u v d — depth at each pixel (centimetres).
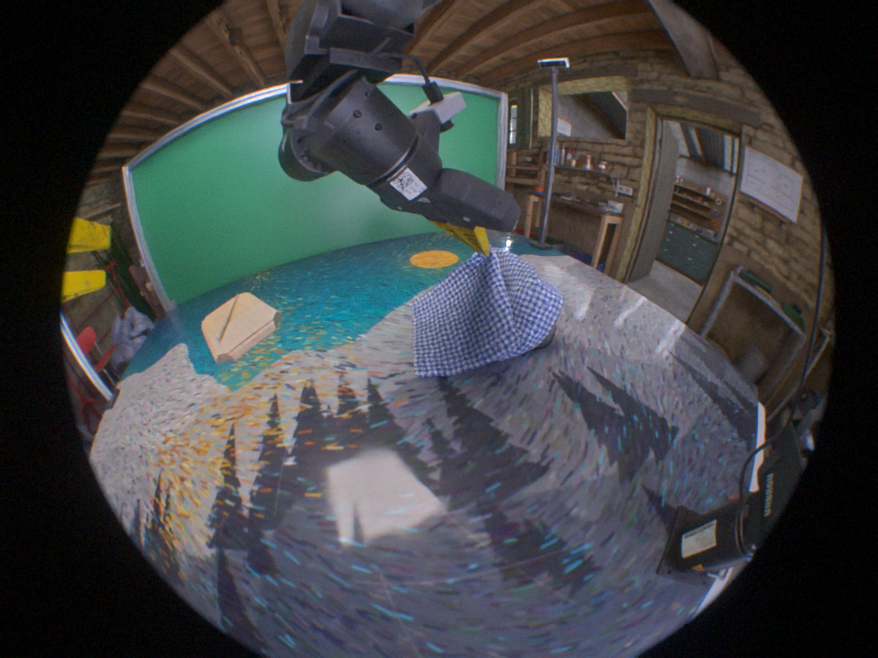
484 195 14.0
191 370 23.5
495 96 56.5
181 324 34.7
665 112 85.2
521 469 17.5
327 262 60.2
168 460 10.1
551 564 9.7
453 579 9.5
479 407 23.6
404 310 39.1
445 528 13.3
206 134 25.5
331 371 27.3
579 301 41.9
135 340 80.6
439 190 14.2
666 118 91.9
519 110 216.3
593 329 34.4
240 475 13.6
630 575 6.2
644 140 113.7
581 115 233.0
